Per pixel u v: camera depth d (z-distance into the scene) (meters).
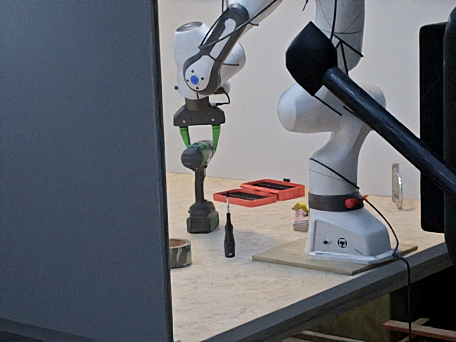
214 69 2.913
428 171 0.598
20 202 2.404
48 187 2.347
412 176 3.467
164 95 4.003
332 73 0.613
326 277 2.703
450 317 5.243
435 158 0.599
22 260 2.428
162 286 2.203
